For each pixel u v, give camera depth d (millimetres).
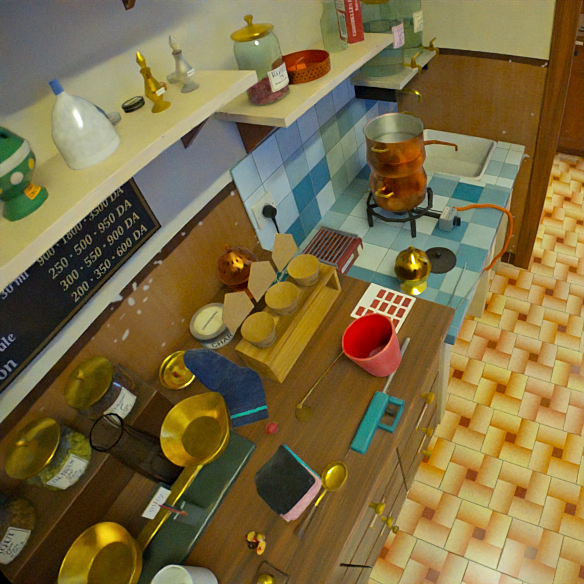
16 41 455
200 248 917
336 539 587
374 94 1330
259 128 889
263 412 756
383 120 1170
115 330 737
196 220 884
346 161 1438
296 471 647
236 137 931
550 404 1562
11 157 383
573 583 1095
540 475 1369
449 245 1234
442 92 1595
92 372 622
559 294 1944
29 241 389
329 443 708
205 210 902
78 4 512
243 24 837
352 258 1187
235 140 931
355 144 1465
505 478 1382
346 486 650
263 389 794
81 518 575
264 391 791
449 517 1309
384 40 1044
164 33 667
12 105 473
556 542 1193
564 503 1281
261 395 783
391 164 1097
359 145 1496
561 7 1149
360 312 911
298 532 585
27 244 386
